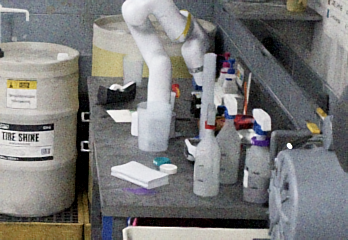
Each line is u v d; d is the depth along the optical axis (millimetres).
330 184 1501
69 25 5307
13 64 4756
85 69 5378
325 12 3094
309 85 3267
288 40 3573
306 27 3221
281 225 1554
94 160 4049
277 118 3610
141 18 3508
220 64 5013
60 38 5329
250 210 2990
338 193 1494
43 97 4809
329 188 1499
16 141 4869
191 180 3209
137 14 3502
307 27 3221
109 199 3035
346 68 2861
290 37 3232
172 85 4273
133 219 4030
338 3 2933
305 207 1498
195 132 3710
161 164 3332
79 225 4923
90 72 5382
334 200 1494
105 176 3232
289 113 3549
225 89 4033
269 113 3744
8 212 4993
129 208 2994
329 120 1531
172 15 3512
